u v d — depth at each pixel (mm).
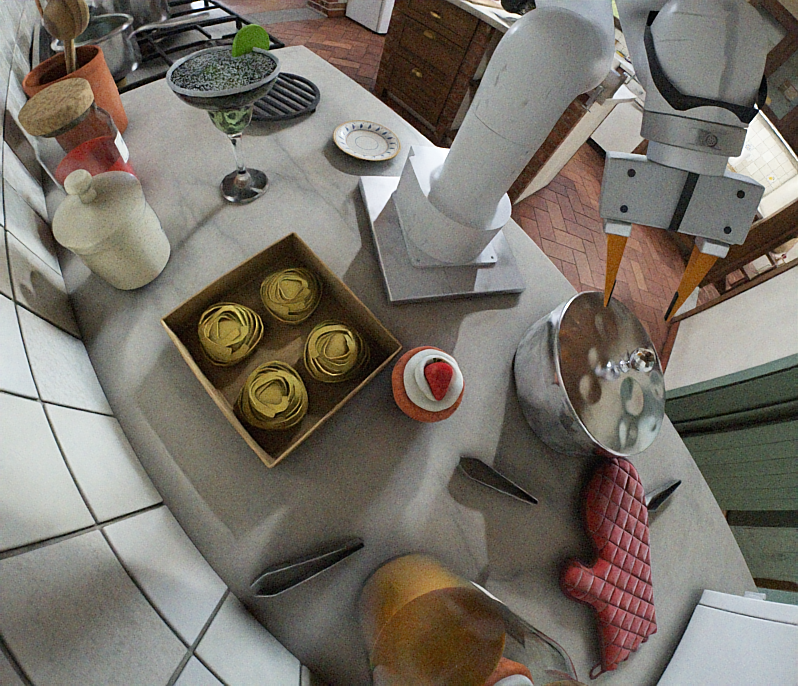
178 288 300
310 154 417
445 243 345
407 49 1602
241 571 223
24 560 70
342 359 294
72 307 256
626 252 2126
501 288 392
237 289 313
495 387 355
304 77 497
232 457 259
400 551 265
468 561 275
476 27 1231
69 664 55
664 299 2076
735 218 150
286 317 303
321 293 322
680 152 144
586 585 264
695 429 1322
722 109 108
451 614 179
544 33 149
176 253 312
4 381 116
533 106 196
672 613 295
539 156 1496
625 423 276
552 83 175
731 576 344
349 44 2315
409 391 264
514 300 410
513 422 344
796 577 983
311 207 381
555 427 303
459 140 266
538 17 147
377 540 264
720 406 1147
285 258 341
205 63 212
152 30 509
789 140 1292
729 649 195
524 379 337
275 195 374
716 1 74
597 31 162
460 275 381
